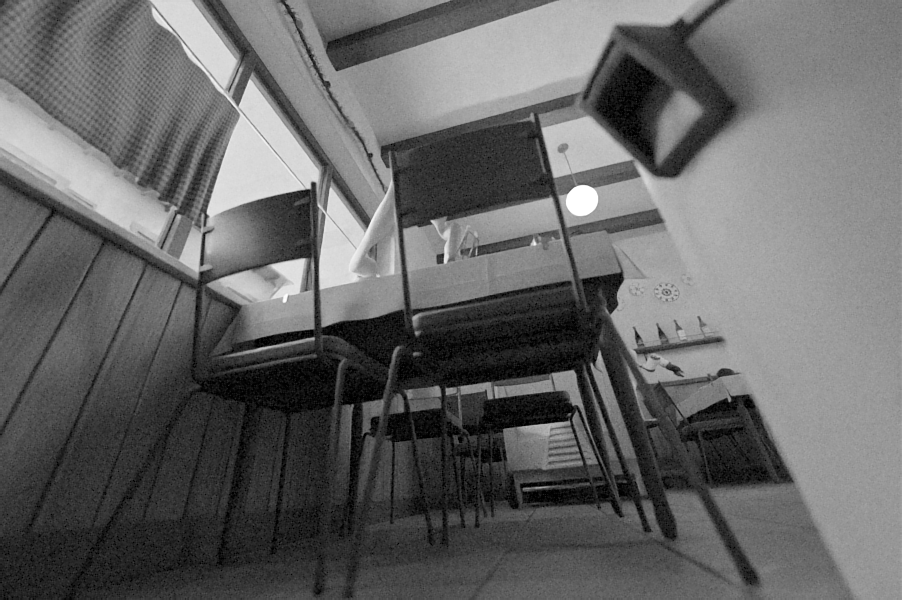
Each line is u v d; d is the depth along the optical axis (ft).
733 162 1.102
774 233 0.979
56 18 2.715
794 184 0.949
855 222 0.834
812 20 1.025
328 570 2.270
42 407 2.334
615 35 1.292
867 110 0.871
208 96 4.090
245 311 3.939
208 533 3.218
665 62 1.189
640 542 2.306
